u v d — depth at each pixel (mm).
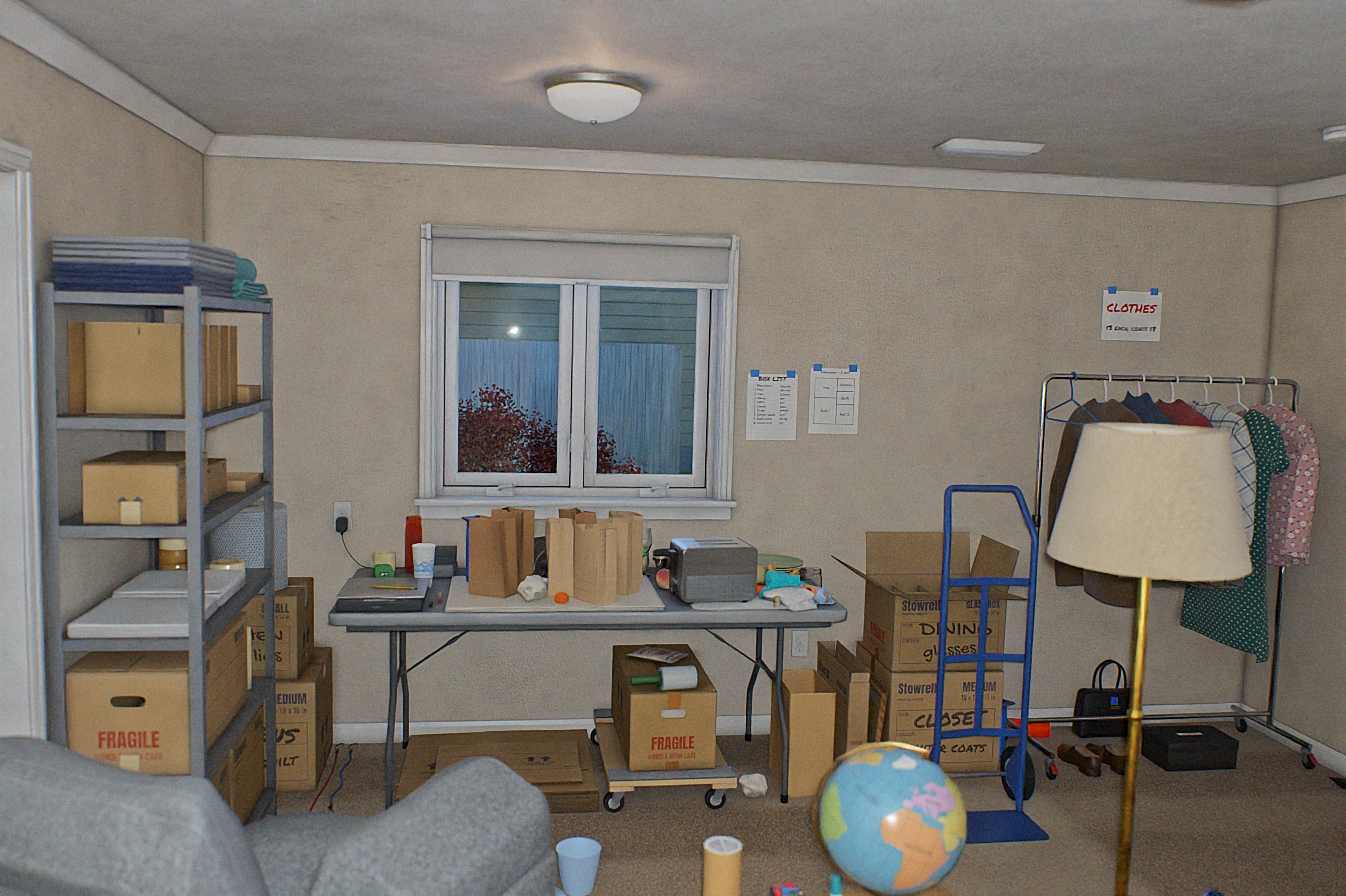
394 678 3954
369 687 4517
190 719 2884
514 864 2216
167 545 3533
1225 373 4900
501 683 4589
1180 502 2135
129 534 2822
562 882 3338
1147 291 4814
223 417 3070
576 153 4382
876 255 4635
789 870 3528
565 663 4618
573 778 3985
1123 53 2728
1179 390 4877
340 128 4036
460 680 4565
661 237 4436
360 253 4354
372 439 4427
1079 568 4711
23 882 1817
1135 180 4698
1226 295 4866
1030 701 4919
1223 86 3030
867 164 4533
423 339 4402
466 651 4557
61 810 1789
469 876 2058
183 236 3997
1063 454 4697
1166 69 2869
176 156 3895
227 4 2509
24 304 2671
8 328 2651
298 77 3229
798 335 4622
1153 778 4353
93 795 1793
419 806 2147
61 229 2905
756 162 4482
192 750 2892
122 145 3350
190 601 2856
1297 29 2472
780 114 3596
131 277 2796
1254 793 4220
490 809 2250
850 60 2881
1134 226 4778
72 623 2864
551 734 4459
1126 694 4795
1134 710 2333
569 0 2427
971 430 4763
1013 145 3955
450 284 4523
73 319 2996
